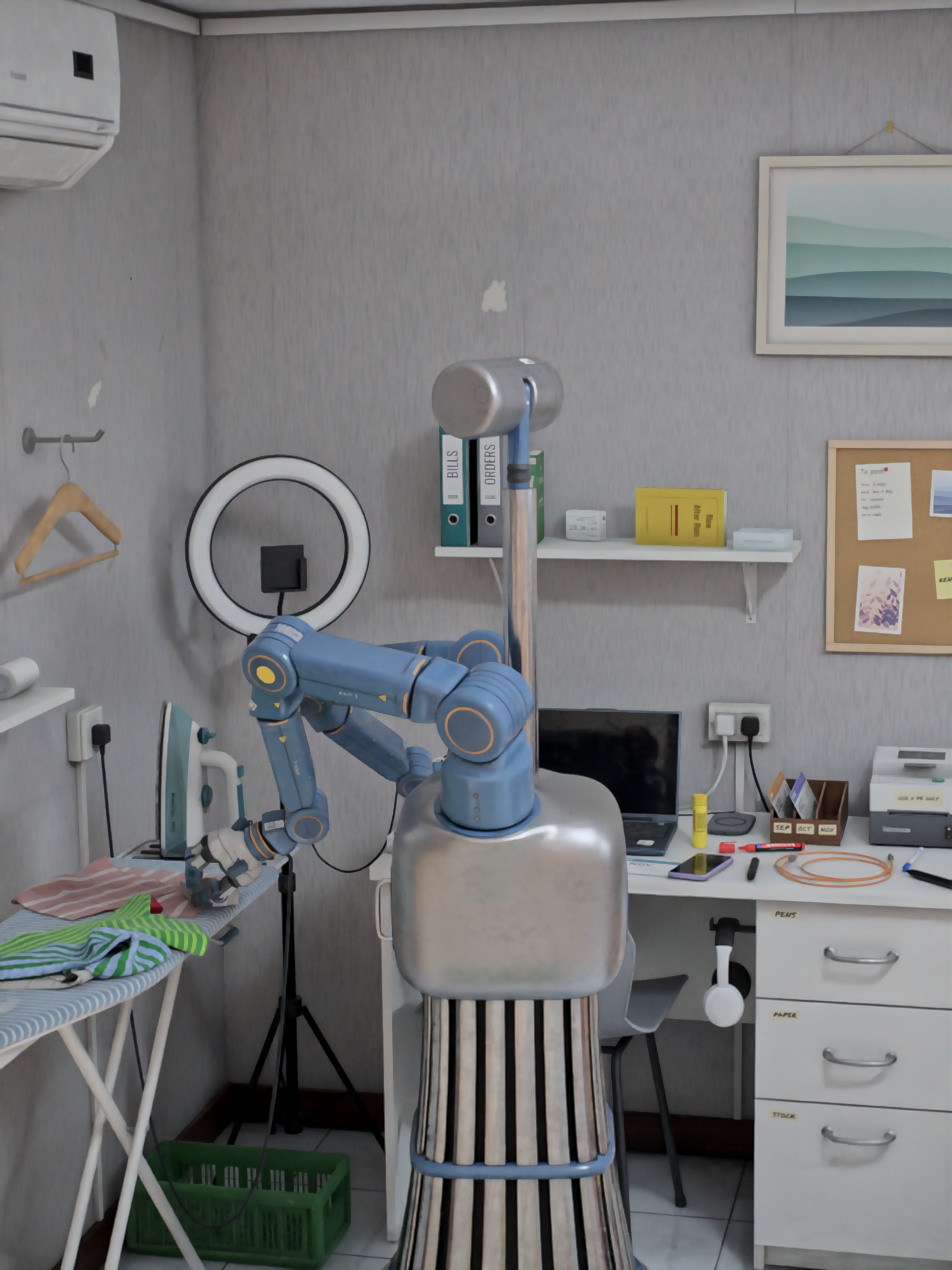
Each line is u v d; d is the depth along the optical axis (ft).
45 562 12.869
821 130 14.228
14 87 10.802
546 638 15.146
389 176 14.897
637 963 14.980
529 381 10.951
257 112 15.030
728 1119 15.349
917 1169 13.253
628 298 14.667
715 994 13.344
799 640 14.764
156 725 14.640
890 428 14.419
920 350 14.234
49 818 13.007
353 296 15.078
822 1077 13.296
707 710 14.975
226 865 11.581
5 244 12.255
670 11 14.266
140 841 13.454
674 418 14.721
